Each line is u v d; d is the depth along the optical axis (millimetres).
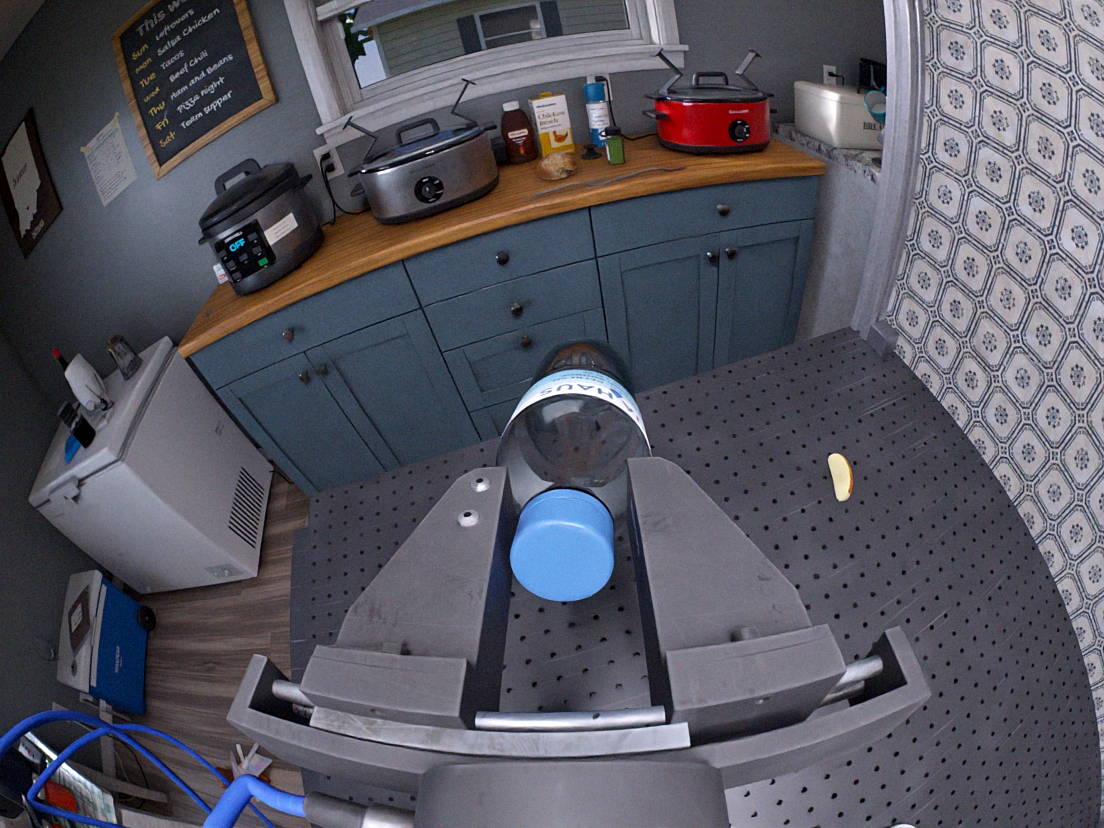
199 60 677
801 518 445
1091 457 212
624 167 1029
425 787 54
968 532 365
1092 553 198
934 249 420
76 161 641
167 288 1168
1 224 506
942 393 486
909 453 459
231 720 61
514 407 1402
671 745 63
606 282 1156
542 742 66
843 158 1024
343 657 75
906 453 460
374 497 567
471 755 65
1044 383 285
